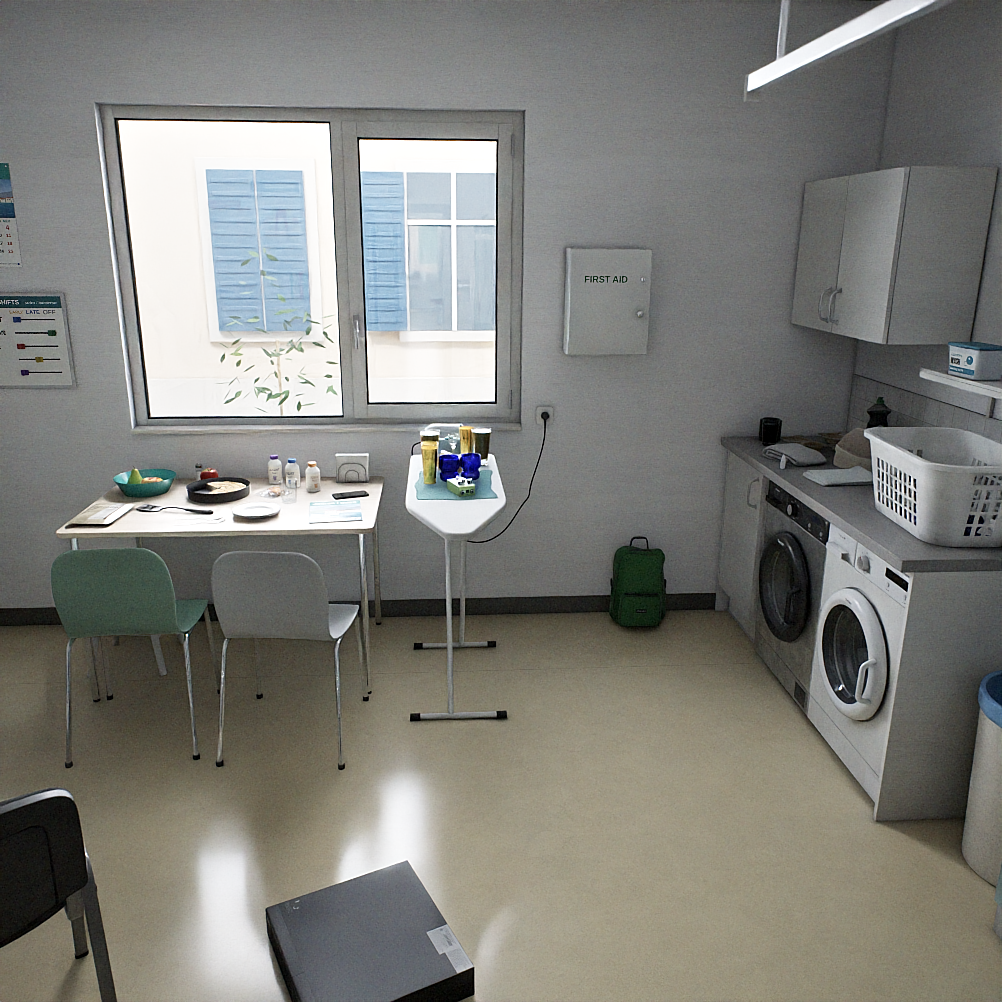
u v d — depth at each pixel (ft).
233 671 12.394
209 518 11.286
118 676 12.231
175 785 9.797
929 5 2.403
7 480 13.158
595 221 12.680
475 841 8.916
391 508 13.716
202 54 11.694
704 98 12.302
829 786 9.859
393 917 7.528
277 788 9.756
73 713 11.269
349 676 12.274
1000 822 8.148
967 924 7.870
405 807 9.443
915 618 8.592
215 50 11.692
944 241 10.219
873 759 9.485
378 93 11.985
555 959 7.456
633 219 12.710
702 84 12.247
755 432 13.782
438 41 11.852
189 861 8.601
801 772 10.117
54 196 12.069
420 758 10.340
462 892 8.216
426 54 11.888
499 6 11.782
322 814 9.319
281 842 8.881
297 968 6.995
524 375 13.257
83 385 12.834
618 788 9.797
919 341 10.546
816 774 10.080
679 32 12.033
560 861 8.636
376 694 11.792
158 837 8.943
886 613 9.165
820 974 7.321
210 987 7.153
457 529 9.529
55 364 12.670
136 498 12.181
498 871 8.493
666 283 13.010
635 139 12.394
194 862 8.588
